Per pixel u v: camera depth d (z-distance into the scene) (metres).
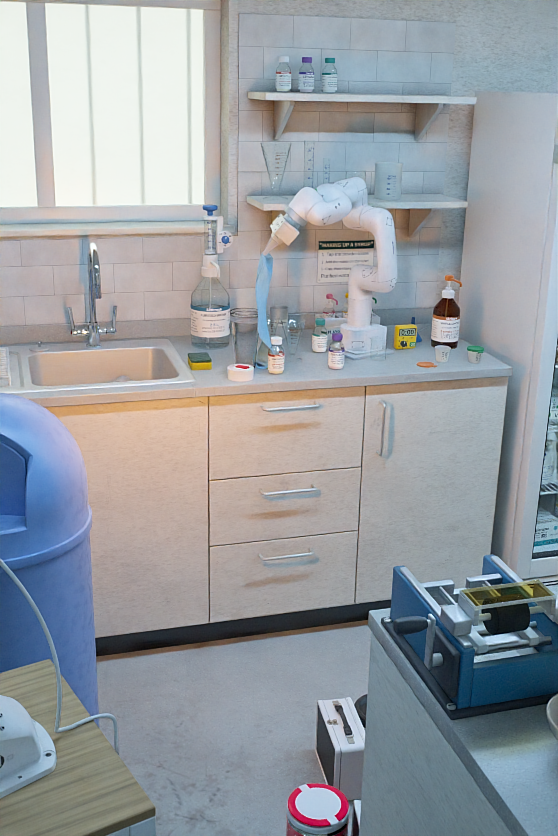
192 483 2.981
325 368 3.084
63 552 2.271
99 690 2.988
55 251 3.222
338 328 3.410
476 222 3.465
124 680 3.041
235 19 3.152
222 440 2.963
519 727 1.386
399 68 3.347
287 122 3.299
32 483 2.183
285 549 3.148
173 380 2.918
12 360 3.105
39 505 2.195
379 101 3.137
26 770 1.345
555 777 1.287
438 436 3.172
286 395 2.974
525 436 3.247
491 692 1.409
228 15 3.149
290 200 3.243
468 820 1.349
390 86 3.358
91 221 3.347
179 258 3.346
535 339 3.141
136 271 3.319
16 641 2.259
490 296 3.405
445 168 3.518
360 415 3.067
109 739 2.769
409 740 1.541
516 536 3.354
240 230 3.374
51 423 2.301
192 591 3.102
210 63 3.289
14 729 1.329
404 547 3.275
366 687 3.035
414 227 3.496
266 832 2.440
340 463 3.103
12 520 2.221
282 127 3.223
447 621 1.406
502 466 3.410
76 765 1.370
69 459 2.285
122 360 3.256
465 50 3.398
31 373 3.154
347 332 3.222
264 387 2.923
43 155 3.235
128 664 3.124
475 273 3.501
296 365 3.109
